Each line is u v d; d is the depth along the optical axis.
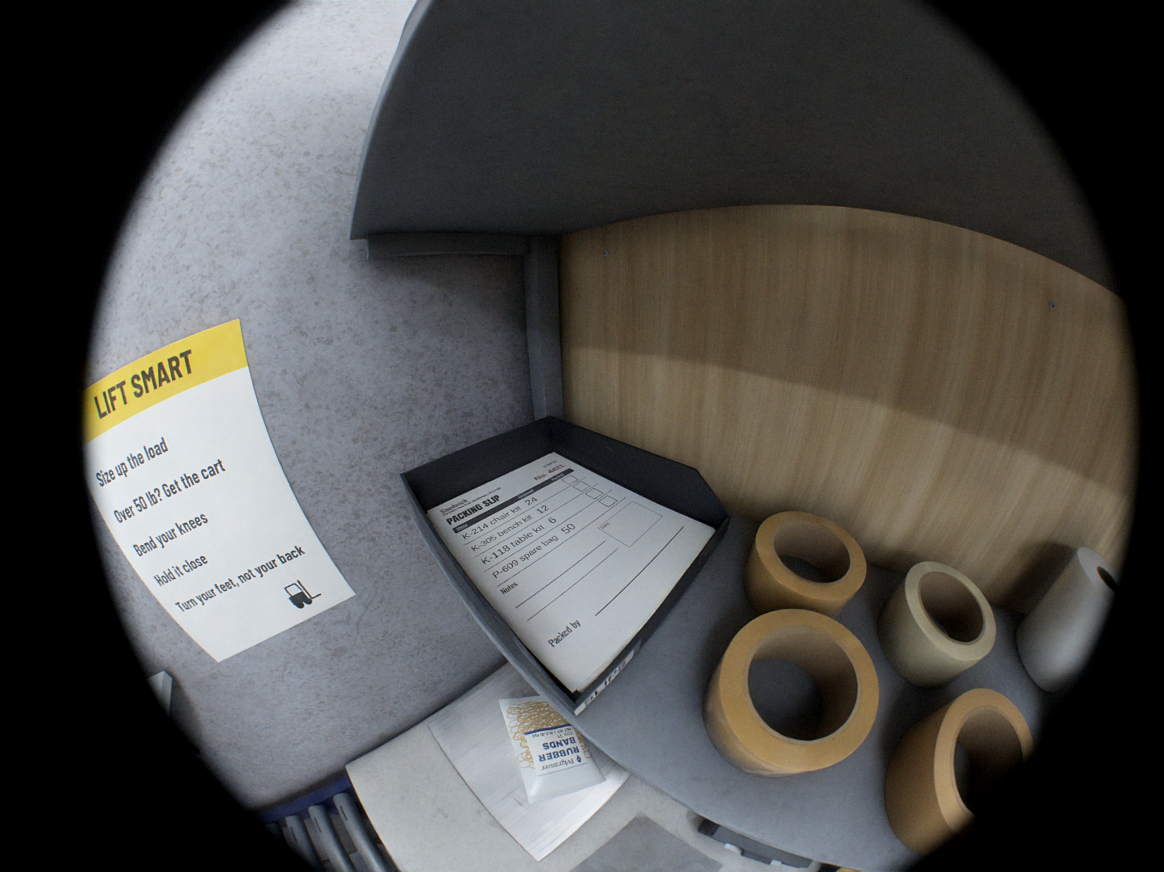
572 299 0.411
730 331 0.281
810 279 0.211
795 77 0.050
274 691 0.148
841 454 0.238
